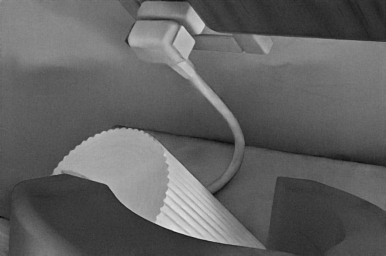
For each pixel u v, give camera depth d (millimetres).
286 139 509
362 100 419
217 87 480
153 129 597
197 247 167
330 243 196
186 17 374
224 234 382
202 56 450
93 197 194
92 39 492
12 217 199
